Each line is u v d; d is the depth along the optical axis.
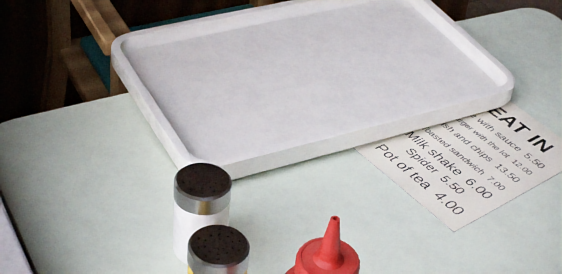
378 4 1.230
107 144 0.998
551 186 1.012
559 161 1.045
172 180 0.965
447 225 0.950
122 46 1.093
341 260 0.683
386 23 1.197
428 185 0.994
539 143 1.066
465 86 1.108
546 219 0.971
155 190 0.952
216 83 1.067
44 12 1.526
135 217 0.920
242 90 1.061
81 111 1.036
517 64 1.188
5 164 0.959
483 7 2.780
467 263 0.913
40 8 1.518
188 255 0.784
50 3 1.380
